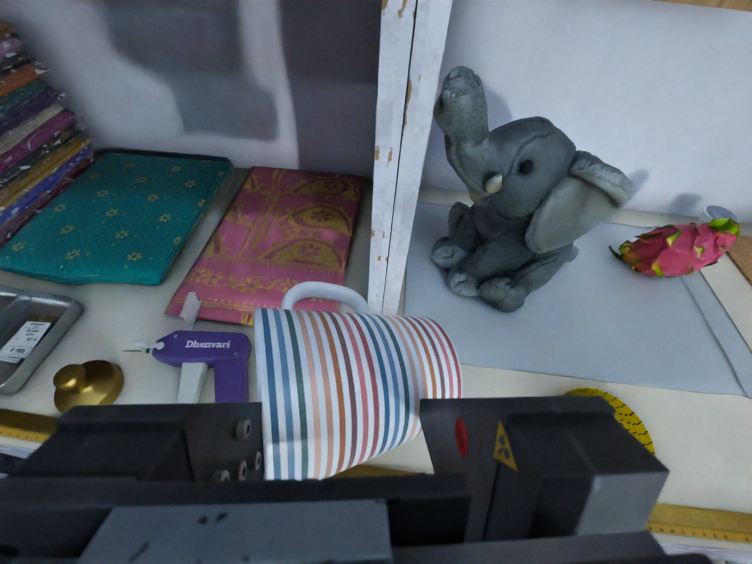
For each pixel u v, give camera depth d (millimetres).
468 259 435
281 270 453
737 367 396
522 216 337
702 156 494
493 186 307
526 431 67
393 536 52
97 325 401
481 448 84
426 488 51
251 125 546
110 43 469
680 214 578
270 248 477
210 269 451
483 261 404
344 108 506
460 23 405
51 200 525
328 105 505
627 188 308
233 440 94
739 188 526
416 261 486
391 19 177
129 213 488
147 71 495
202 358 357
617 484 59
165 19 438
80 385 325
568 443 64
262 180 577
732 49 388
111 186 527
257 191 558
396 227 297
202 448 74
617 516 62
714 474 322
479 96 263
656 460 61
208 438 77
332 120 523
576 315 436
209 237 501
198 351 360
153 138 586
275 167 605
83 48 478
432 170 572
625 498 60
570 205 324
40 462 57
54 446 60
